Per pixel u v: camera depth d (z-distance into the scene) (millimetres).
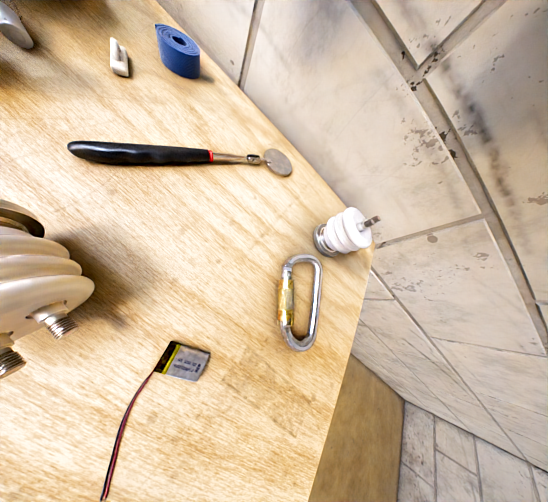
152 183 125
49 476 61
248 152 193
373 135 196
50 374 70
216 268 131
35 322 61
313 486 694
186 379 95
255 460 101
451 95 137
